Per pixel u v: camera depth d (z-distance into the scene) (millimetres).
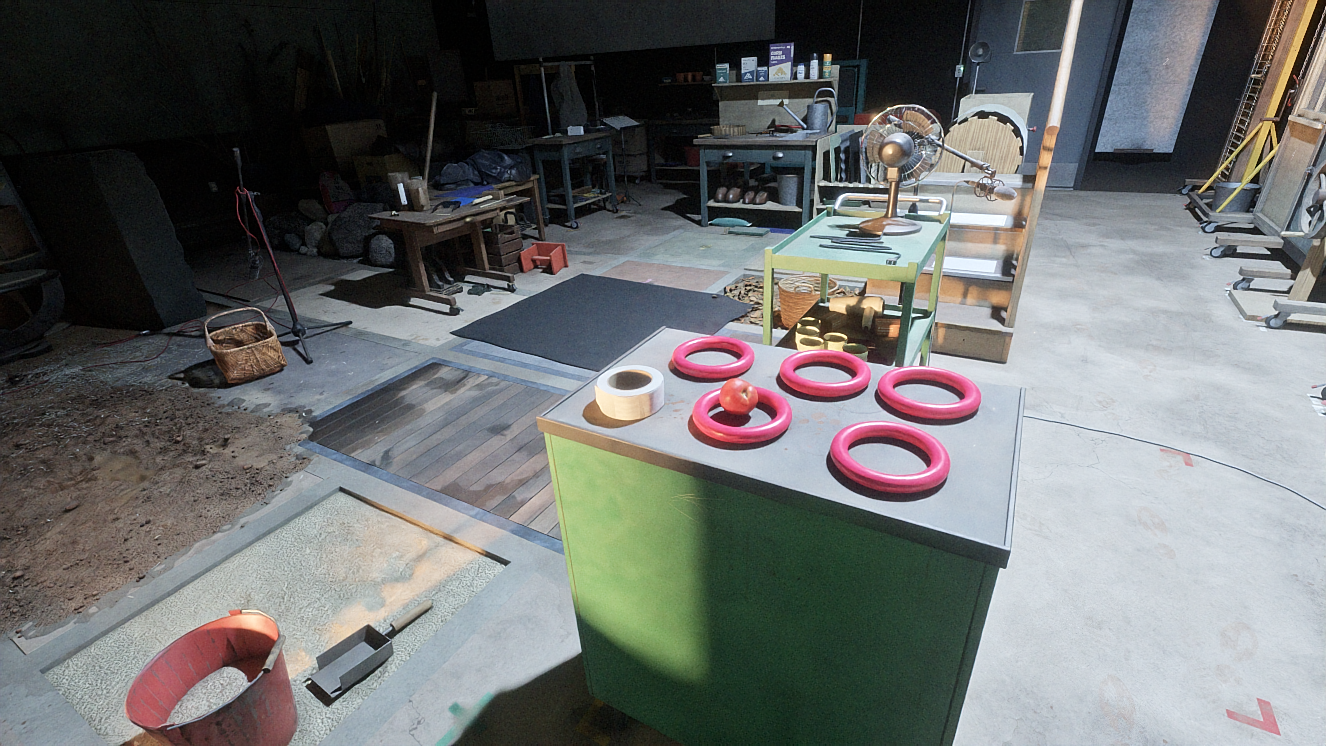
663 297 4066
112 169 3693
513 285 4335
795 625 948
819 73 5221
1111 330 3233
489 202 4142
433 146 6683
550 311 3942
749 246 5116
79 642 1730
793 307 3434
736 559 953
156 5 6597
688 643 1110
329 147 6677
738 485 877
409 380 3148
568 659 1592
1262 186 4882
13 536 2170
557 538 2011
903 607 827
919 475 807
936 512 778
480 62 9489
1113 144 5965
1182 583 1706
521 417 2742
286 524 2183
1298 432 2319
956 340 3020
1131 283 3845
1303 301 3232
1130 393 2643
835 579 867
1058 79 2639
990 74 6424
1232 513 1945
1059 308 3543
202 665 1454
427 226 3752
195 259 5764
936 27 6415
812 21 6976
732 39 7472
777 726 1081
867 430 923
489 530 2065
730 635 1039
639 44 8094
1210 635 1553
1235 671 1461
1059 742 1335
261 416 2883
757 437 928
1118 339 3130
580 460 1044
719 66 5520
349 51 8491
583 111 6595
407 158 6458
